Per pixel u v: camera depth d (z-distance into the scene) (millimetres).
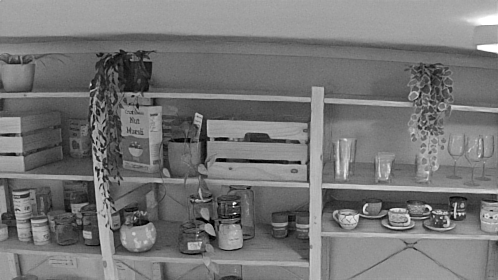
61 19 1064
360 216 2114
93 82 1560
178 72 2105
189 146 1691
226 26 1373
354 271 2468
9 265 2106
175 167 1741
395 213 1941
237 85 2166
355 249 2442
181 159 1731
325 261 2381
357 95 2134
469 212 2312
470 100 2360
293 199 2333
